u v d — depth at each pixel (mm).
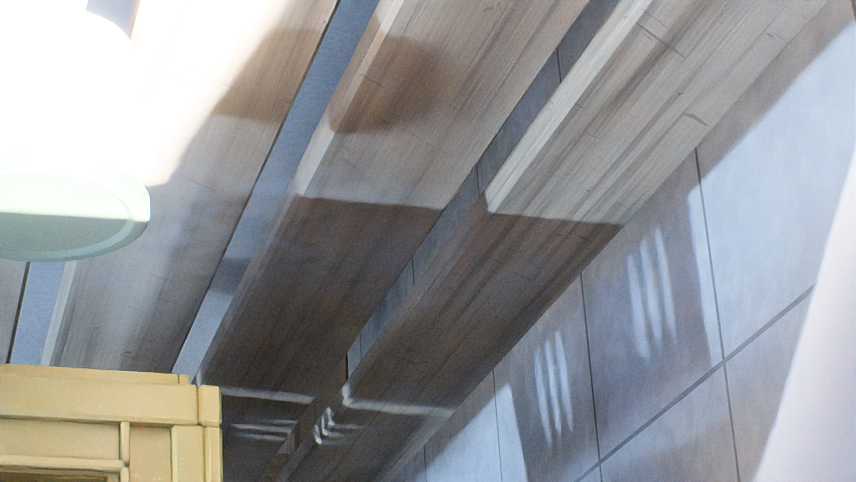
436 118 939
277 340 1222
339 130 945
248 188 1002
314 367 1275
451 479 1538
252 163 974
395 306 1745
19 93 789
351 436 1427
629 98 931
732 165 1049
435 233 1629
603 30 891
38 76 794
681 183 1117
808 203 956
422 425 1412
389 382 1314
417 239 1080
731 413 1030
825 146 941
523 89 915
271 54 868
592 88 918
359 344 1872
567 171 1006
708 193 1078
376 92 909
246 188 1002
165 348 1224
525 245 1098
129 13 1414
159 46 854
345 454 1471
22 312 1972
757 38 880
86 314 1159
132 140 823
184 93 898
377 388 1324
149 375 943
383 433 1425
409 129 949
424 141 962
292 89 901
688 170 1108
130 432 922
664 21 860
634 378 1170
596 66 901
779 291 982
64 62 800
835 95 934
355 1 1419
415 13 841
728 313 1042
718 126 1070
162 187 994
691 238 1098
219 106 913
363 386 1319
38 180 780
